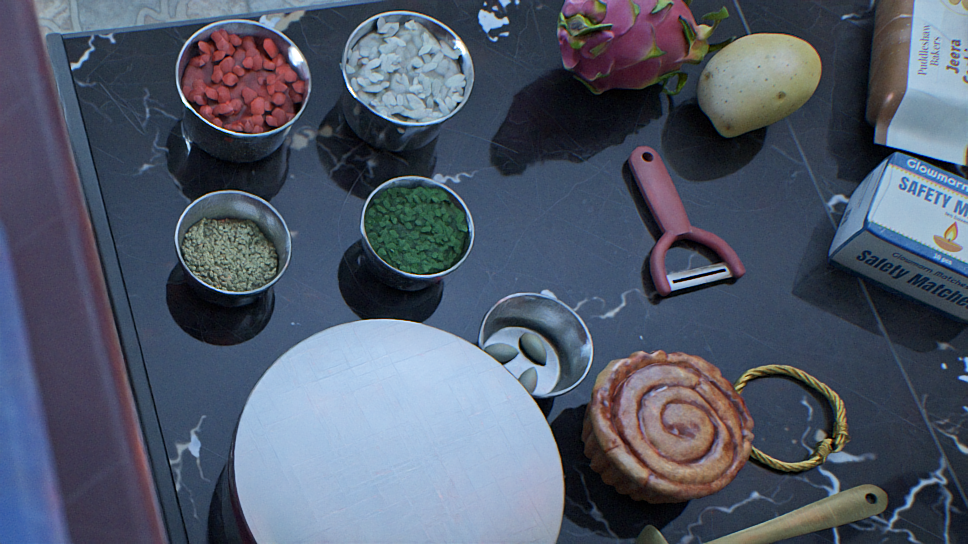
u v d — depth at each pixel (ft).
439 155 2.859
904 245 2.742
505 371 2.418
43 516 0.482
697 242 2.846
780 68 2.809
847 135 3.014
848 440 2.689
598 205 2.863
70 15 5.970
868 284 2.872
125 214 2.702
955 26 2.962
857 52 3.104
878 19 3.063
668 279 2.790
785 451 2.696
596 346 2.732
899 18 2.986
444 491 2.309
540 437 2.376
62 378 0.718
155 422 2.539
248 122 2.666
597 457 2.547
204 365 2.598
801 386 2.758
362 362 2.384
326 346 2.388
